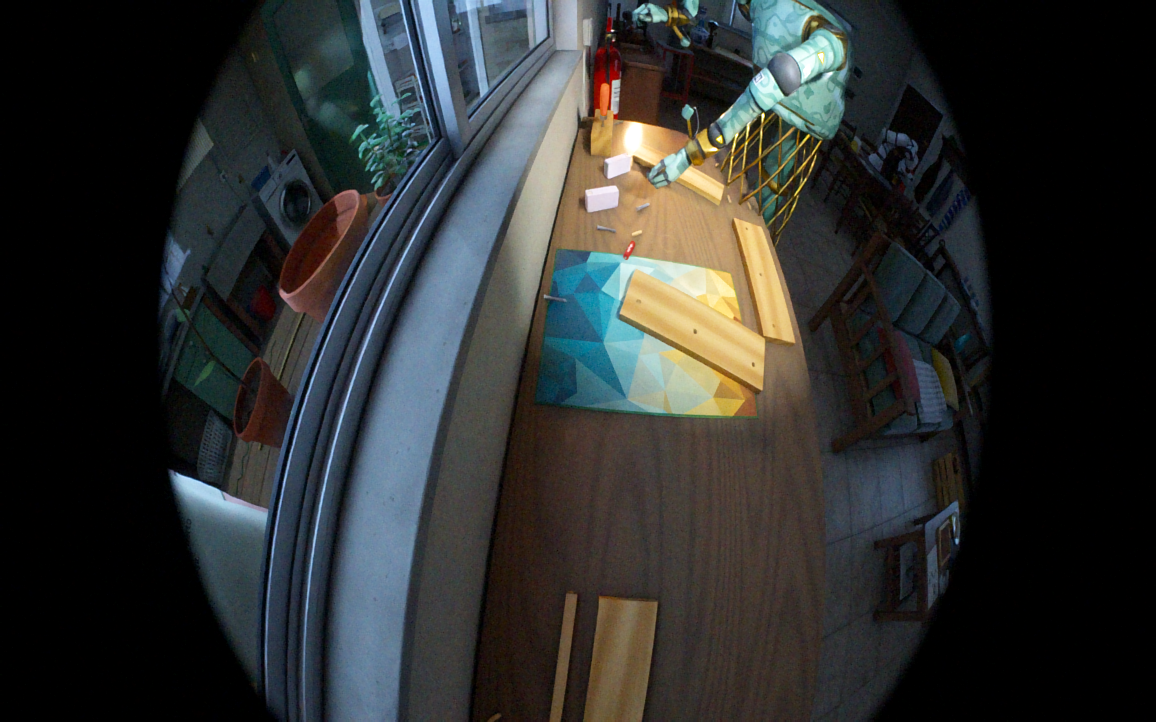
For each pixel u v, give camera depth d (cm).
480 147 38.0
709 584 34.2
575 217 68.8
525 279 50.1
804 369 49.7
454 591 25.8
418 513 17.1
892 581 54.4
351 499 16.9
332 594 12.9
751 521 37.8
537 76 55.8
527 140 38.8
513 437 45.7
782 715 19.6
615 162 73.7
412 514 17.0
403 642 12.6
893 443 101.7
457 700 22.6
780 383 48.6
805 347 138.4
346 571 14.1
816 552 32.8
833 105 38.4
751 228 66.9
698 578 34.8
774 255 65.2
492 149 38.1
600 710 25.1
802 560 32.9
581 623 32.9
